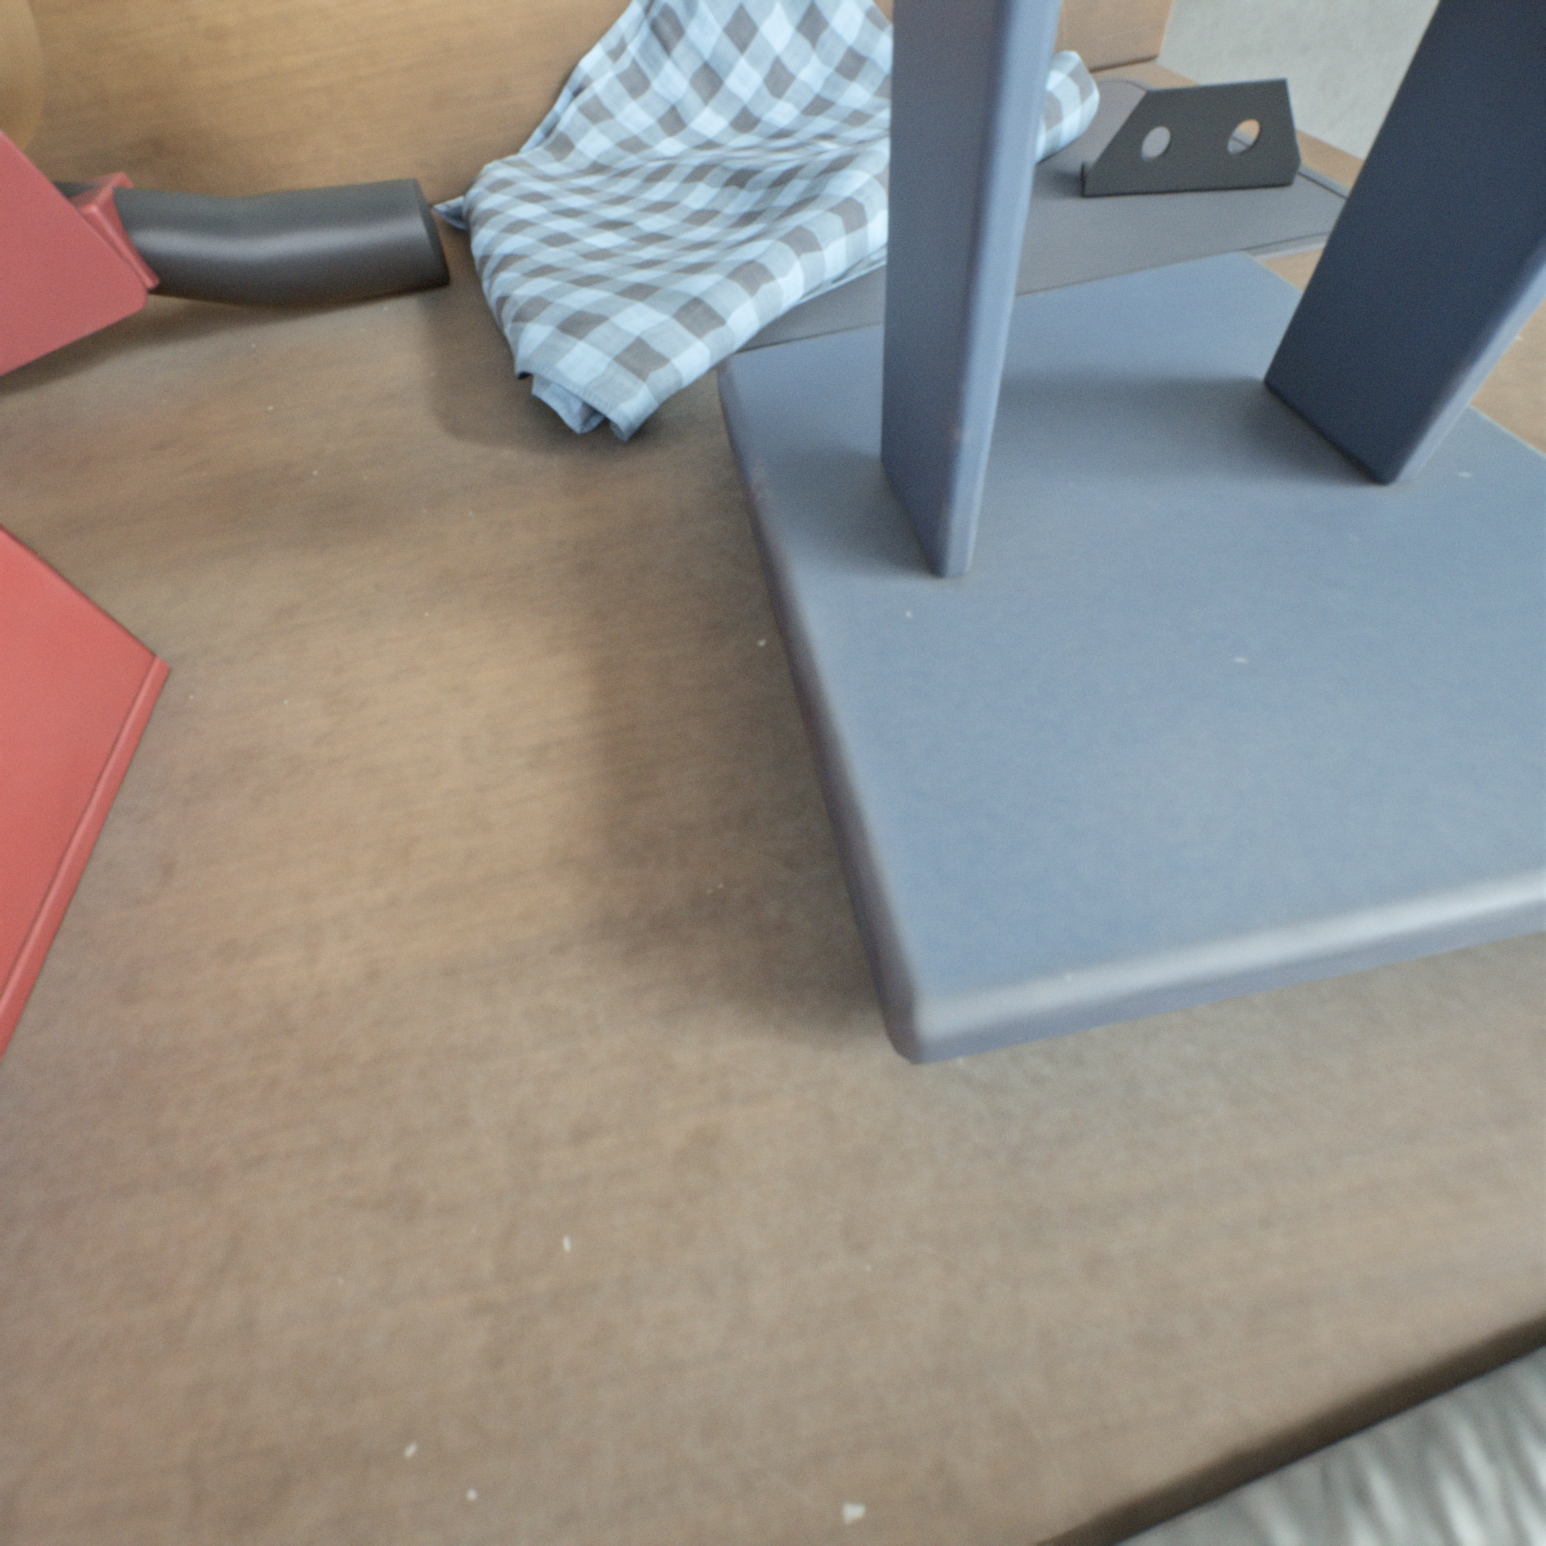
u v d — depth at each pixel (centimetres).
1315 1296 7.5
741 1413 7.5
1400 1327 7.3
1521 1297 7.3
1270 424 12.4
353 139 28.6
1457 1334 7.2
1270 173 22.0
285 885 11.9
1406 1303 7.4
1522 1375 6.8
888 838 8.7
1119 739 9.1
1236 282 15.4
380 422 20.6
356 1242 8.8
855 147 21.5
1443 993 9.0
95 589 17.4
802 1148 8.8
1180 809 8.5
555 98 28.7
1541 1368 6.8
